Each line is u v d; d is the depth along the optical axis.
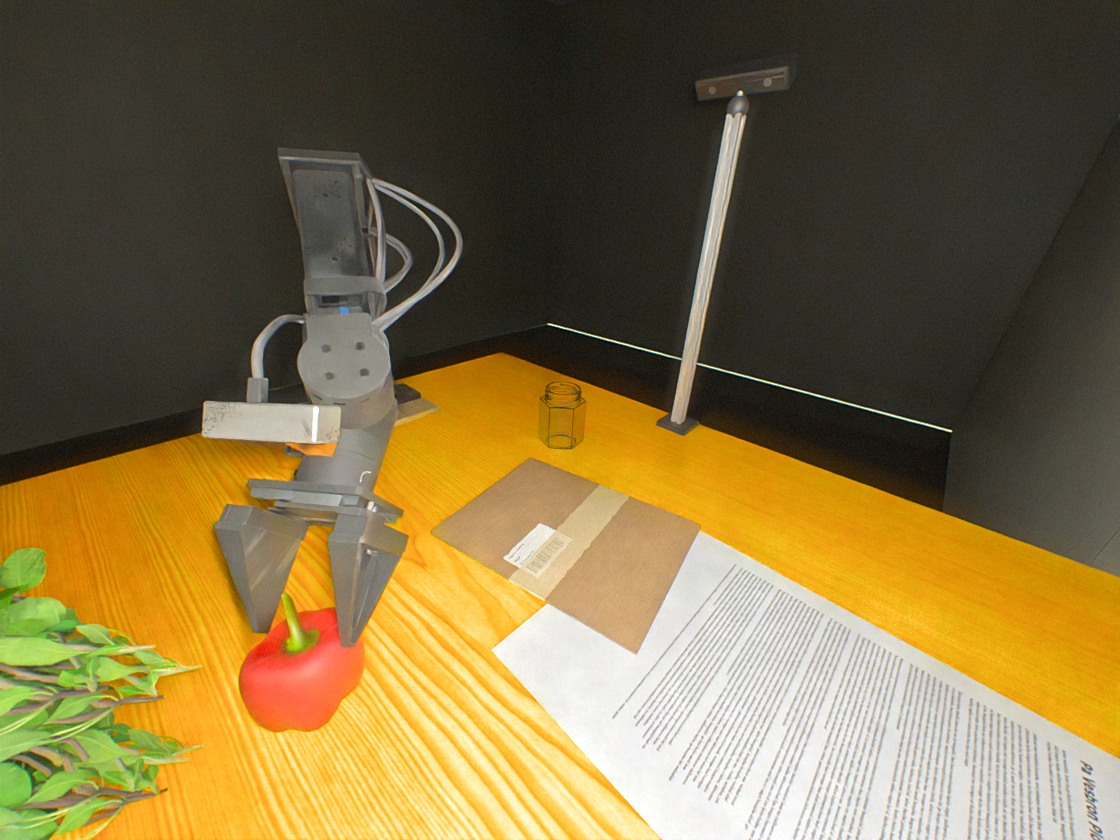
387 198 2.909
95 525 0.516
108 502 0.555
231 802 0.285
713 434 0.780
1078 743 0.335
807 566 0.494
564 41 3.444
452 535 0.516
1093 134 1.897
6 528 0.507
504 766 0.309
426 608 0.426
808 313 2.872
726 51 2.725
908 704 0.357
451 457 0.680
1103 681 0.381
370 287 0.412
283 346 2.734
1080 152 1.935
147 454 0.659
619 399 0.909
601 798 0.294
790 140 2.644
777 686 0.367
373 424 0.362
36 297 1.922
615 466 0.672
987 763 0.320
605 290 3.929
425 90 2.861
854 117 2.412
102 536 0.500
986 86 2.059
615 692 0.358
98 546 0.486
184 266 2.257
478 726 0.332
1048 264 1.925
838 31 2.347
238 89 2.186
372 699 0.347
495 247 3.716
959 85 2.115
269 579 0.339
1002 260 2.200
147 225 2.106
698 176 3.074
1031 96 1.979
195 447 0.682
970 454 1.797
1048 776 0.314
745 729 0.336
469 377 0.995
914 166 2.311
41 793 0.246
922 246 2.388
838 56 2.379
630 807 0.290
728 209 3.007
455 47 2.913
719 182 0.616
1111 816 0.294
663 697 0.356
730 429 2.489
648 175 3.320
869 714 0.349
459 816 0.283
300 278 2.679
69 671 0.257
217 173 2.232
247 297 2.507
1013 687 0.373
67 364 2.061
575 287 4.157
